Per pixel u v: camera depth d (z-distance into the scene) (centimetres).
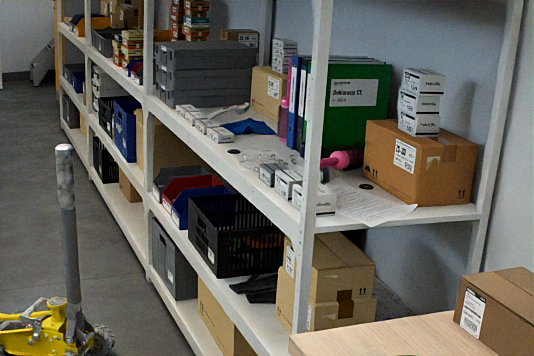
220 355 291.9
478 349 154.1
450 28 213.3
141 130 358.9
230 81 298.7
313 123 173.3
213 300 294.7
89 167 495.3
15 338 285.2
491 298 152.0
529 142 192.2
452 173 207.4
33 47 812.2
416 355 149.8
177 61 285.3
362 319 220.7
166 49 290.6
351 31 266.6
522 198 199.0
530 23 182.3
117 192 451.0
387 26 244.1
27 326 287.5
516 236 204.1
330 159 218.6
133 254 394.8
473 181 217.5
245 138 260.4
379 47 251.2
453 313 167.6
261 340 229.4
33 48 812.8
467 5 203.9
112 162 459.3
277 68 285.2
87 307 339.1
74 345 282.9
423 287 252.2
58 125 632.9
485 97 205.2
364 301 217.8
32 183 489.2
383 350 150.5
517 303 149.2
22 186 482.9
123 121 377.2
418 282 254.5
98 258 387.4
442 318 165.0
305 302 198.0
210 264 269.0
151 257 359.0
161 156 347.5
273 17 327.6
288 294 229.5
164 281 340.4
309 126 174.7
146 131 327.0
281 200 203.9
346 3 266.1
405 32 235.1
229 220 297.2
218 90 299.0
